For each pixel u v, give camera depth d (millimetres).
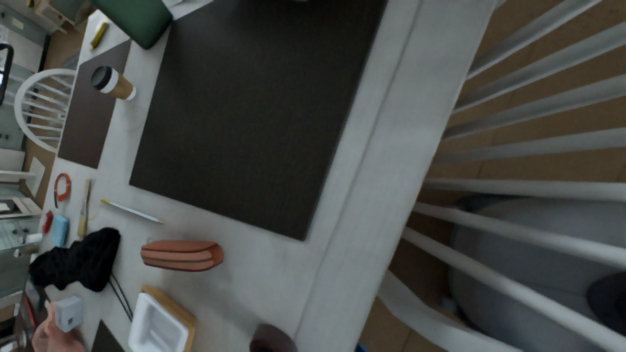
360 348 366
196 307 280
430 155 160
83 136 602
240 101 275
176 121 351
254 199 245
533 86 458
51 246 660
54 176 728
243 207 253
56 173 718
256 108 258
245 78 274
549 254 318
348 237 186
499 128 480
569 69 433
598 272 293
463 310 403
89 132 578
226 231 265
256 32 272
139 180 398
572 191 139
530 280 325
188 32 360
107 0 325
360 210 183
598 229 297
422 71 169
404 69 176
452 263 189
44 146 852
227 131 282
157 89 397
